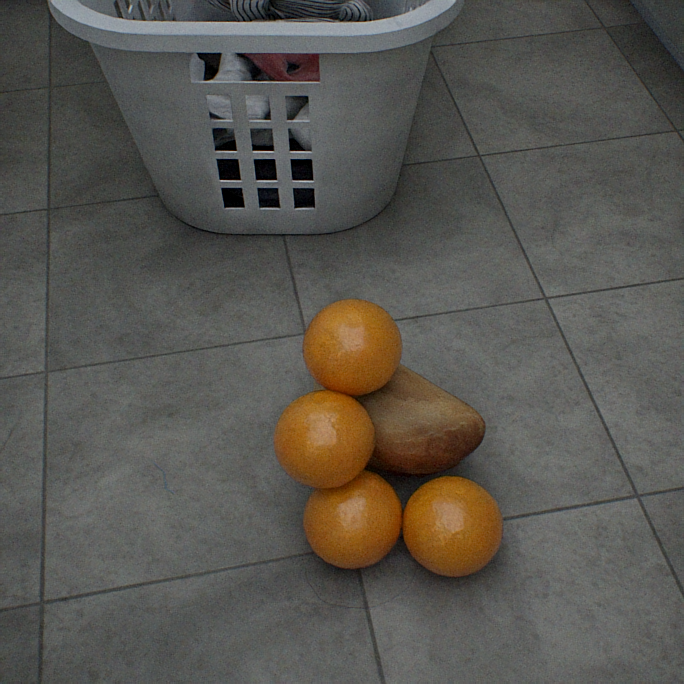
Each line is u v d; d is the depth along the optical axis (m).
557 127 1.222
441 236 1.086
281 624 0.778
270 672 0.752
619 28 1.378
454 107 1.251
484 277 1.042
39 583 0.802
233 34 0.867
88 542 0.828
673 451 0.891
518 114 1.241
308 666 0.755
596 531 0.835
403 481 0.868
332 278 1.041
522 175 1.158
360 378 0.774
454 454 0.812
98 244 1.076
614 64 1.317
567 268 1.052
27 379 0.947
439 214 1.111
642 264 1.056
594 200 1.128
